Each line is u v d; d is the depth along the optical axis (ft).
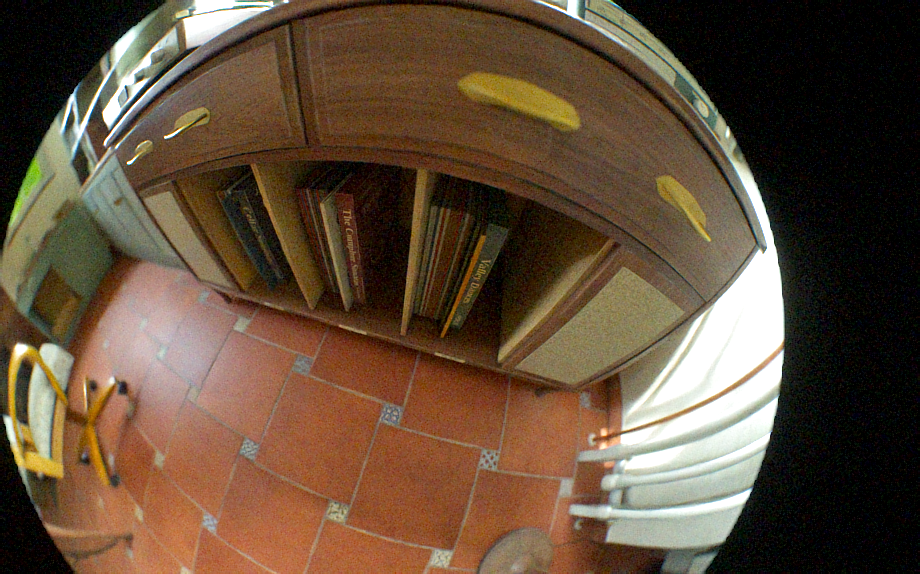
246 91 0.470
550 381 1.678
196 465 1.740
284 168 1.054
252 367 2.313
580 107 0.300
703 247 0.297
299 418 2.083
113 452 1.526
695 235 0.303
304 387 2.233
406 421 2.095
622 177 0.389
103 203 1.670
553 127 0.396
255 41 0.285
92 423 1.365
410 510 1.701
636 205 0.425
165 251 2.602
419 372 2.326
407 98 0.475
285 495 1.719
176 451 1.773
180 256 1.814
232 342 2.450
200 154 0.734
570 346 1.207
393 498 1.756
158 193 1.034
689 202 0.248
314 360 2.372
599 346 1.094
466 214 1.081
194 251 1.626
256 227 1.528
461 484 1.805
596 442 1.873
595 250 0.736
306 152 0.730
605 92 0.212
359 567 1.416
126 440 1.677
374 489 1.794
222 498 1.617
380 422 2.092
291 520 1.605
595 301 0.860
